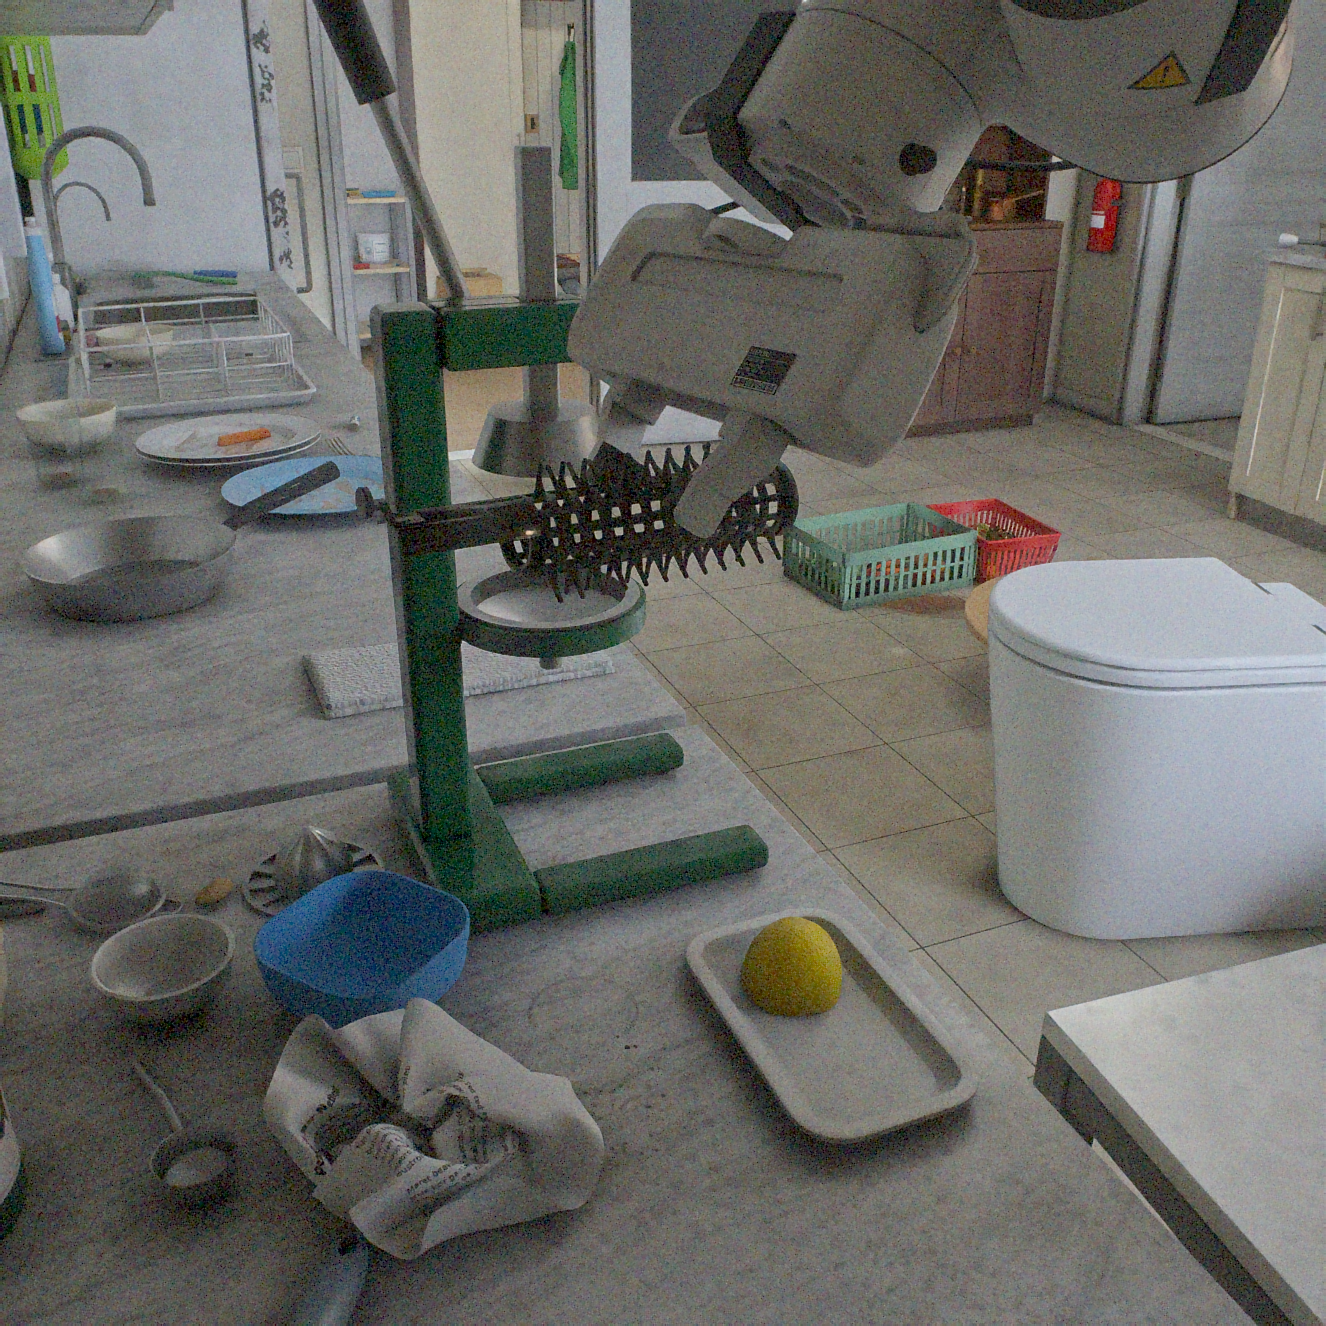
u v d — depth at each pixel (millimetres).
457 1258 538
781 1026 669
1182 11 386
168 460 1611
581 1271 533
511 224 6776
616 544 489
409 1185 524
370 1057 587
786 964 672
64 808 871
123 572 1280
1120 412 5548
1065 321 5812
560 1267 535
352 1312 513
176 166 3206
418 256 6809
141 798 884
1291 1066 681
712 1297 522
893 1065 642
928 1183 577
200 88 3158
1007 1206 565
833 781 2707
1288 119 5188
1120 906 2163
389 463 683
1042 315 5296
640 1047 659
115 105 3101
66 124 3077
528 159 652
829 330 430
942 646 3358
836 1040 659
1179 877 2140
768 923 735
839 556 3539
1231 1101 657
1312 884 2181
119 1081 632
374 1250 542
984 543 3680
